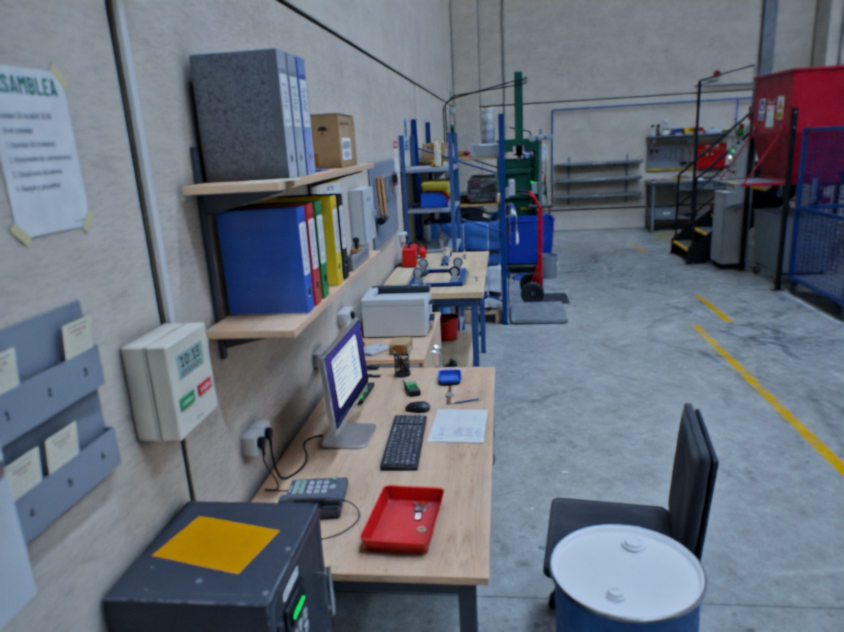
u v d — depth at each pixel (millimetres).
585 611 1602
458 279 4330
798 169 7038
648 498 3314
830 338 5564
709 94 11561
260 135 1763
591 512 2414
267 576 1376
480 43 11776
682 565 1736
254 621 1305
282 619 1378
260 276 1909
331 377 2233
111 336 1404
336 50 3390
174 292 1675
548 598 2641
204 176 1858
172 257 1669
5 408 1072
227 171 1802
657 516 2364
